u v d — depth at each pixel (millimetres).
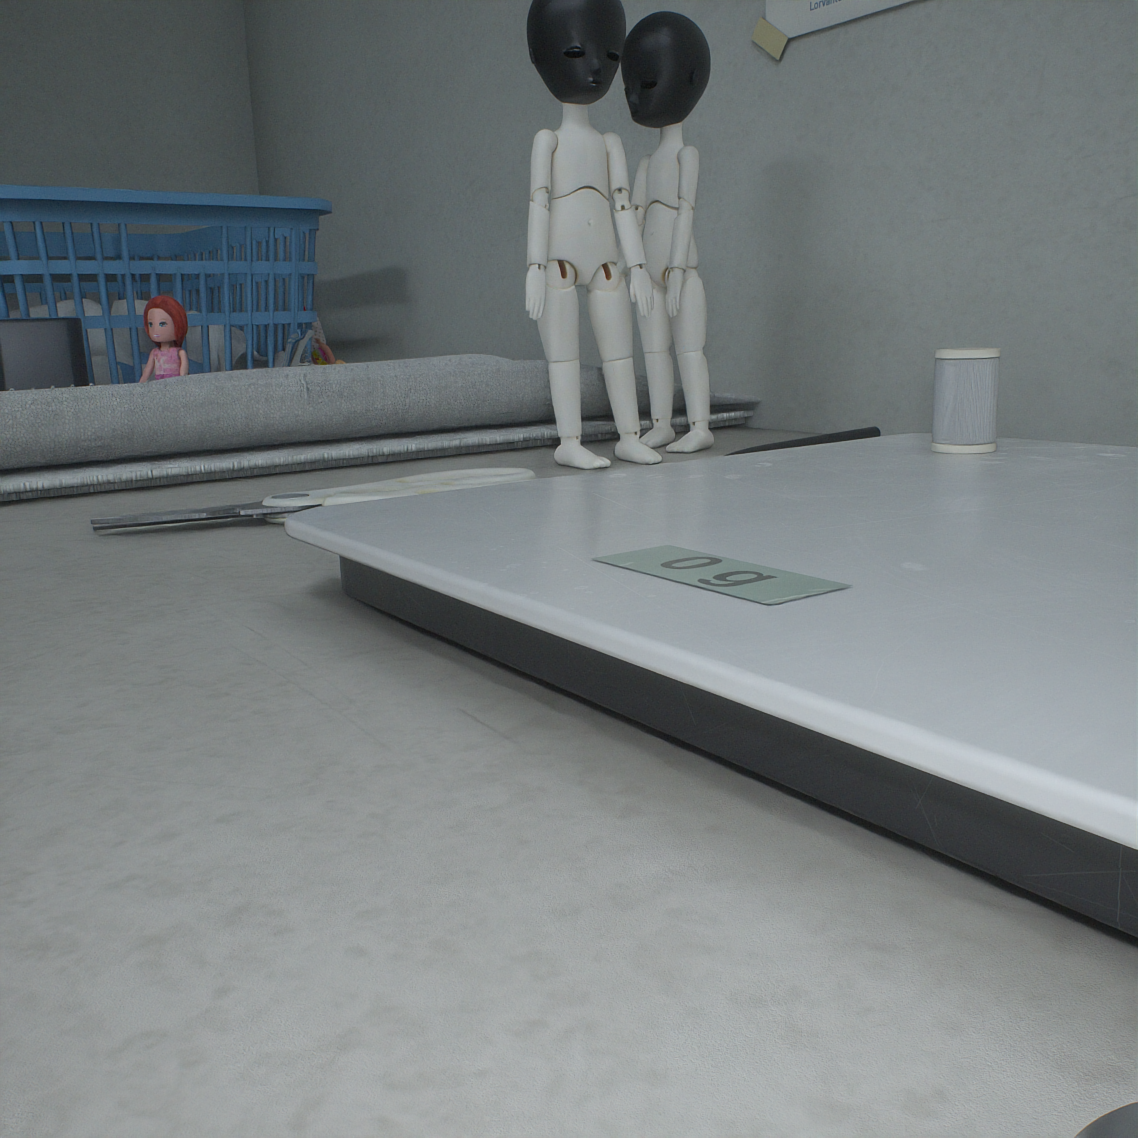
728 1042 132
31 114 1452
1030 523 294
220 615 340
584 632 214
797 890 166
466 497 371
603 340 655
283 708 254
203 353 1144
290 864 180
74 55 1469
